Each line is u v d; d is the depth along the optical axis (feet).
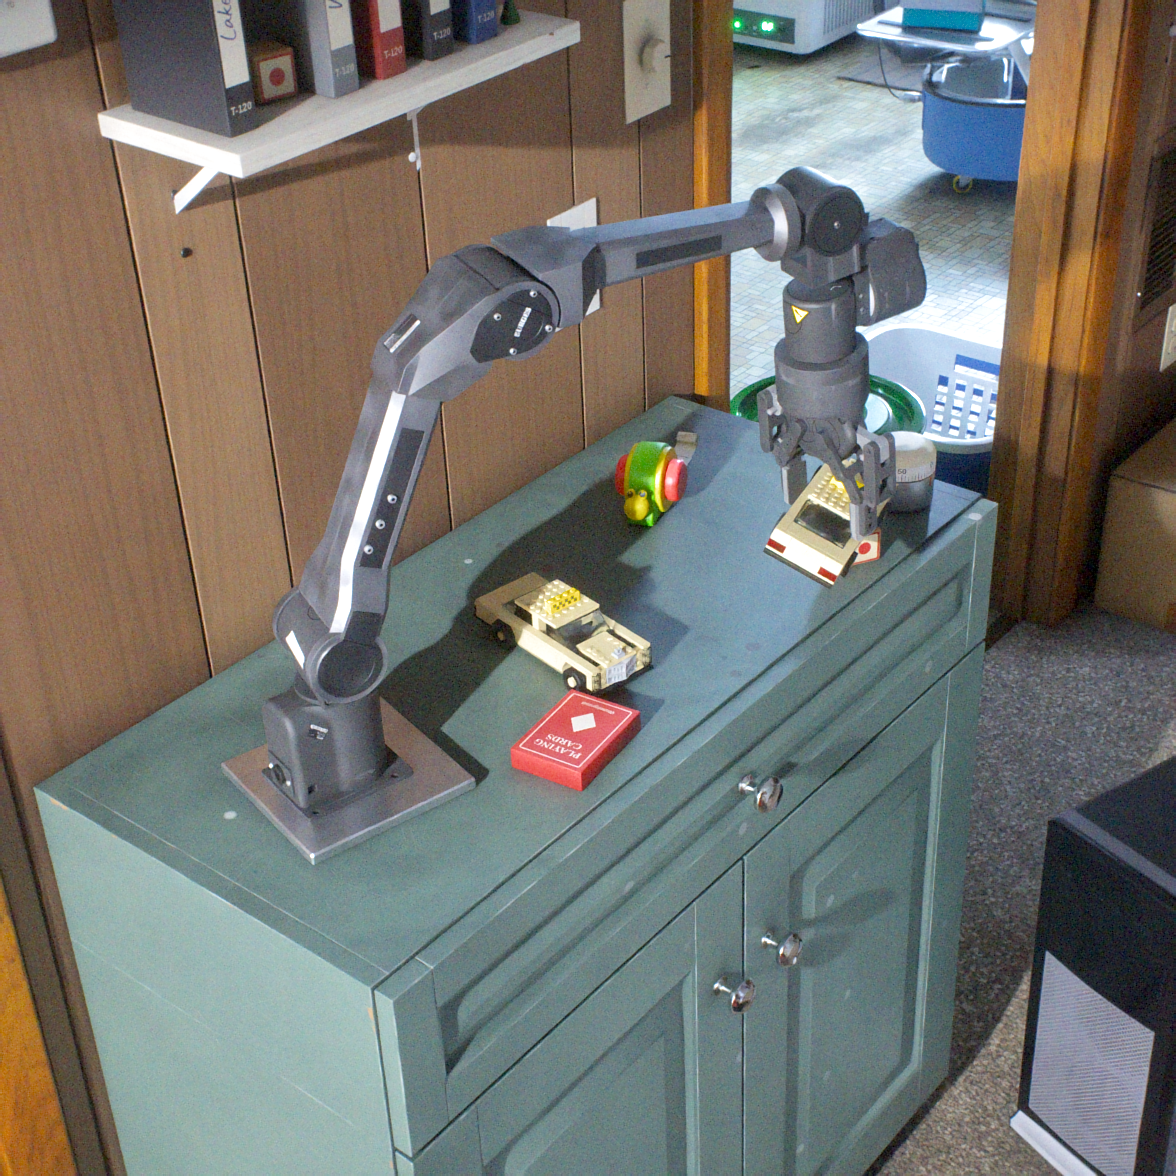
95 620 4.954
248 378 5.097
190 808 4.857
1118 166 8.961
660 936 5.169
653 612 5.533
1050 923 6.720
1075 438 9.696
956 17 9.596
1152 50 8.899
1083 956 6.610
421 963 4.357
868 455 4.968
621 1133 5.372
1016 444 9.916
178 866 4.668
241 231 4.917
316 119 4.379
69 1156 5.492
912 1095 7.141
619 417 6.513
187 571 5.152
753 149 16.764
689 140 6.310
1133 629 10.283
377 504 4.462
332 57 4.446
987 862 8.750
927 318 13.699
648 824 4.917
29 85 4.300
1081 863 6.466
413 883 4.577
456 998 4.513
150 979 5.032
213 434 5.064
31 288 4.472
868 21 9.899
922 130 16.950
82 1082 5.496
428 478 5.819
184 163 4.702
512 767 4.942
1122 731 9.536
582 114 5.834
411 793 4.812
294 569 5.481
